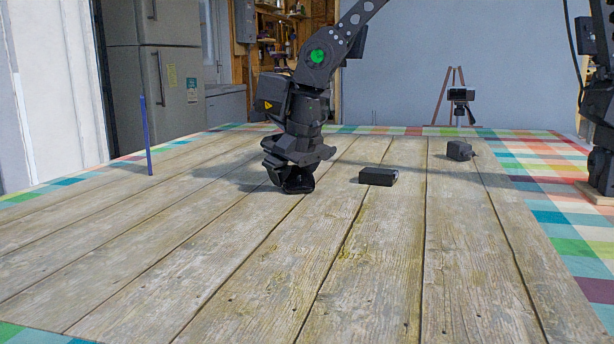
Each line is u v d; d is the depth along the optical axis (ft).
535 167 2.931
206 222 2.037
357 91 8.896
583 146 3.618
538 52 7.761
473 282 1.440
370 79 8.758
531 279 1.449
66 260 1.668
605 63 2.122
